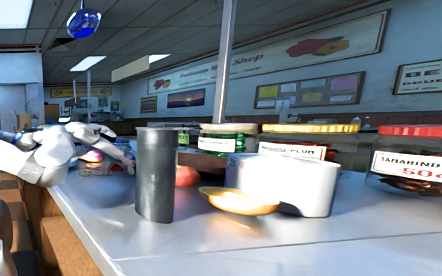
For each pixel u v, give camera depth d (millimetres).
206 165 449
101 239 207
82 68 4986
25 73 3345
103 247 194
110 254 184
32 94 4046
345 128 331
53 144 260
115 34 3013
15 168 232
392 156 279
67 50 3644
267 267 161
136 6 2272
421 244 179
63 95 6911
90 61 4396
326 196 225
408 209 240
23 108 5221
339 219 225
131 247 192
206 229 217
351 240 189
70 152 242
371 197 275
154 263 170
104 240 205
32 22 2540
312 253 174
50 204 750
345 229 206
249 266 162
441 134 245
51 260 790
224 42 570
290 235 200
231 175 293
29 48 3284
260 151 427
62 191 348
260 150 427
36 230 944
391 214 230
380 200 265
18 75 3343
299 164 233
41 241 788
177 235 208
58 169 211
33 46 3283
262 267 161
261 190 257
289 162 243
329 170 220
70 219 277
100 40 3231
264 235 202
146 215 241
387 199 267
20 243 1054
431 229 200
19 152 254
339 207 252
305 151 360
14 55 3286
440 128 246
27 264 898
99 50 3712
